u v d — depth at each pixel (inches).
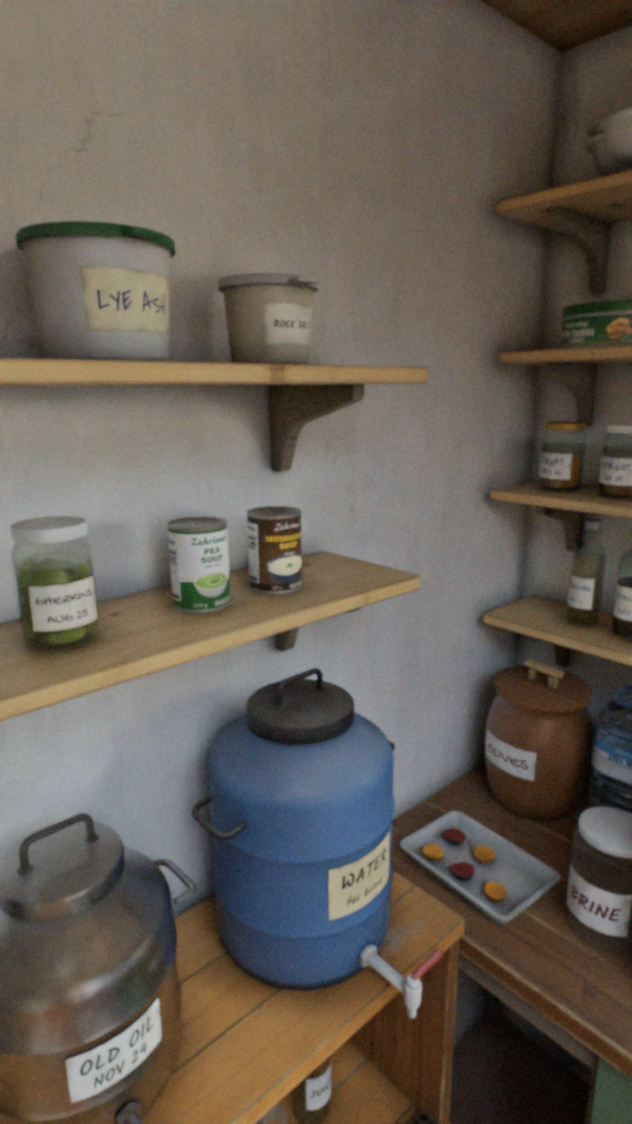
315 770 34.03
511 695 54.71
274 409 39.64
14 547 31.55
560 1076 69.80
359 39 39.56
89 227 24.13
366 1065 49.30
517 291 54.98
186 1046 33.26
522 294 55.54
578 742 53.98
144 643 28.92
